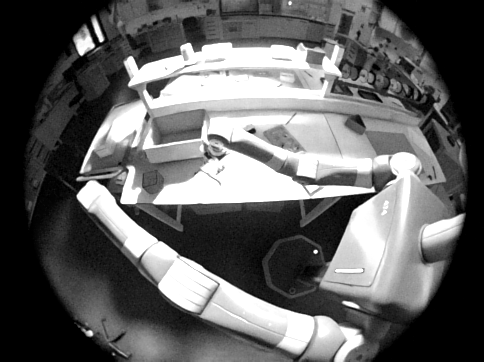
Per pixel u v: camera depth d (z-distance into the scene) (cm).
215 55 68.4
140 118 109.6
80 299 102.6
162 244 28.5
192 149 73.6
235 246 146.7
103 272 126.0
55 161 114.7
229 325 19.6
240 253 143.6
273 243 138.3
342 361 12.4
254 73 123.4
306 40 413.3
